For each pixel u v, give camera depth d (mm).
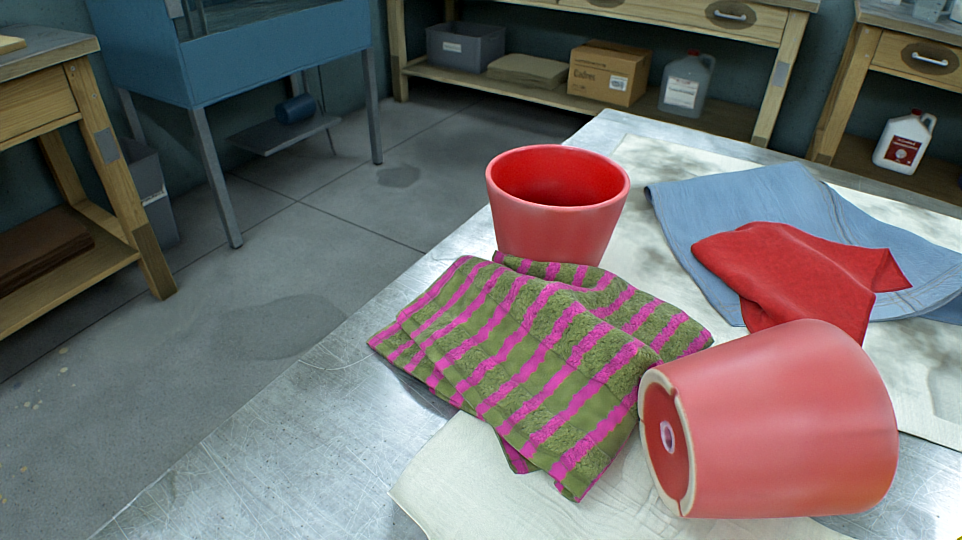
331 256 1963
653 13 2182
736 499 225
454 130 2917
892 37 1726
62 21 1658
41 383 1435
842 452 213
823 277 415
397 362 357
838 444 213
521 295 341
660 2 2141
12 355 1518
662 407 265
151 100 2067
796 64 2513
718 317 405
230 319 1681
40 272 1492
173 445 1295
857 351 230
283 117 2325
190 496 281
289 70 1903
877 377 219
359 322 398
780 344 247
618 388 295
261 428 320
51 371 1474
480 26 3194
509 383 325
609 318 356
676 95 2535
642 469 299
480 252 472
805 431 216
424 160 2612
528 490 289
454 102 3277
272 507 278
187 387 1450
